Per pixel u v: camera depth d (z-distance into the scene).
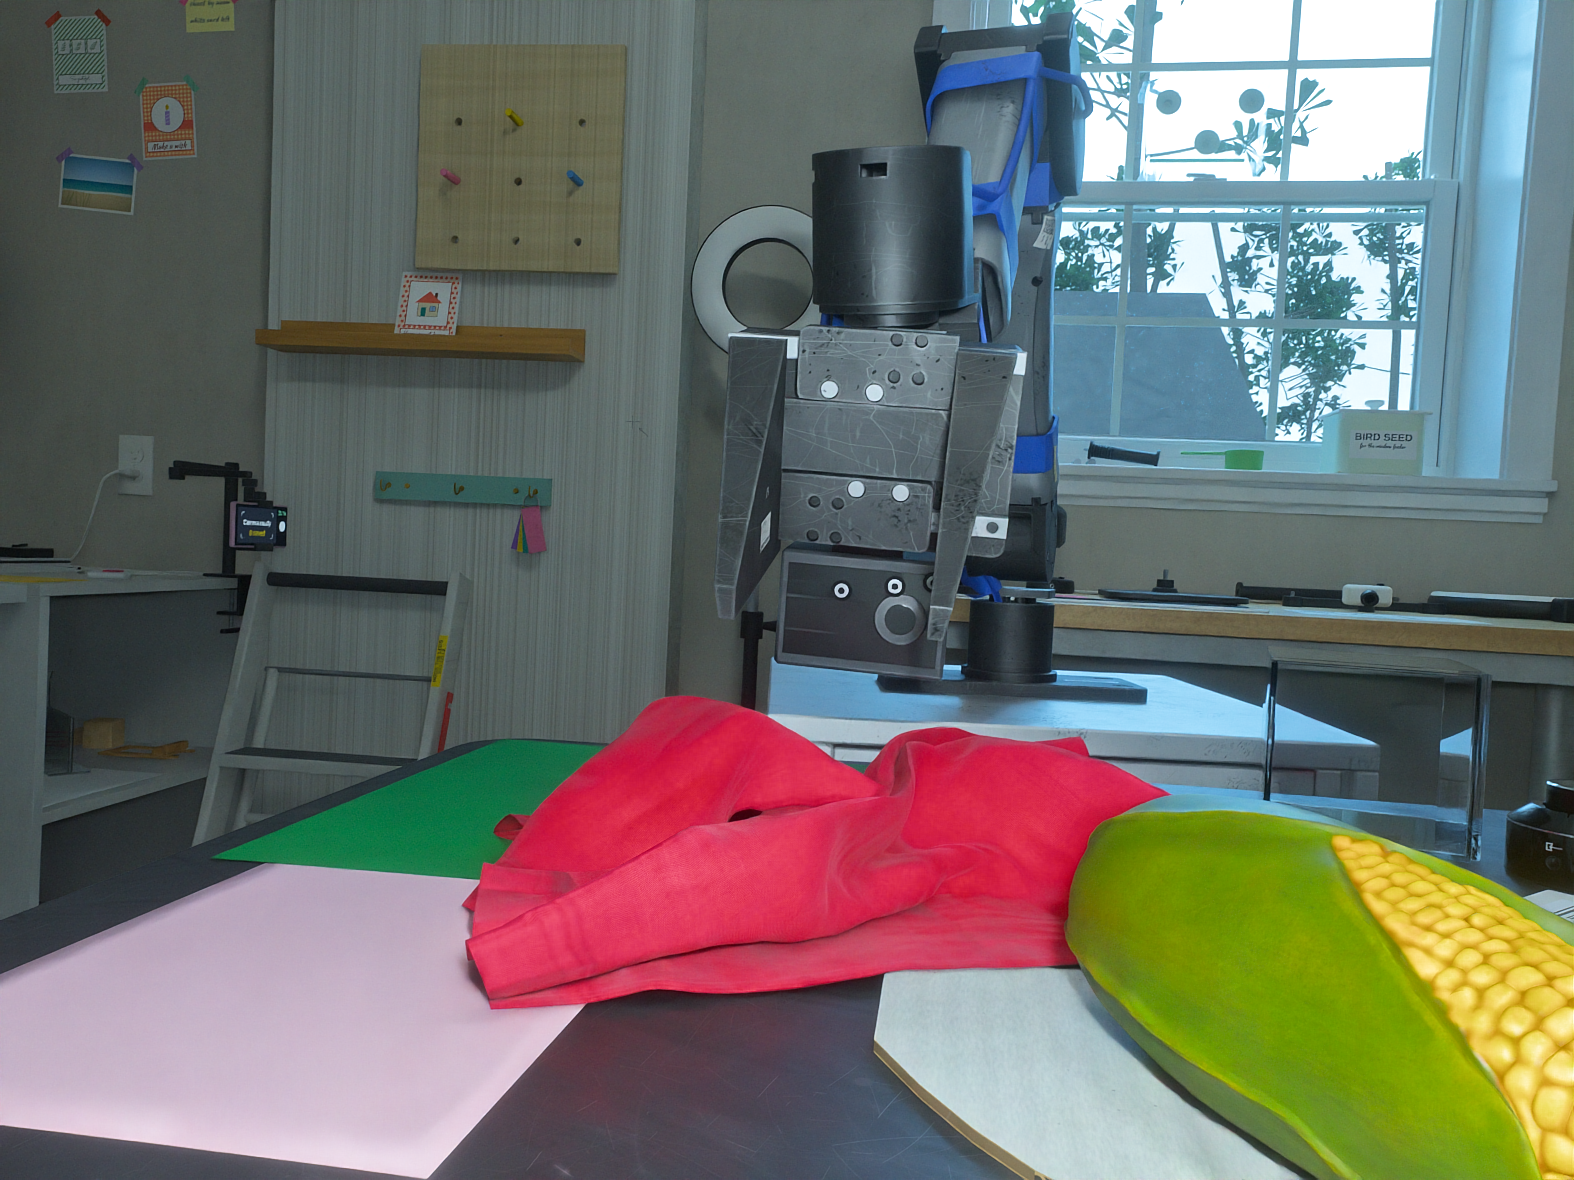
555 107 2.027
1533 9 1.961
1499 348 1.996
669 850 0.295
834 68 2.096
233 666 2.051
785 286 2.118
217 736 2.019
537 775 0.551
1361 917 0.196
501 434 2.091
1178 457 2.219
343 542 2.136
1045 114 0.669
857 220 0.450
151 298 2.279
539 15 2.062
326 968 0.300
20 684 1.697
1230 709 0.824
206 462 2.274
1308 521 2.011
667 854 0.294
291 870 0.384
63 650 2.301
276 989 0.286
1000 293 0.616
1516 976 0.177
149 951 0.308
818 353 0.388
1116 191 2.221
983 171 0.601
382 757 2.017
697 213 2.119
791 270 2.116
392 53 2.099
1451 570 1.983
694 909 0.296
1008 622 0.841
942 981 0.303
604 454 2.067
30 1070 0.241
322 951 0.312
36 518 2.323
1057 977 0.311
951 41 0.668
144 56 2.267
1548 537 1.963
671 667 2.102
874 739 0.689
